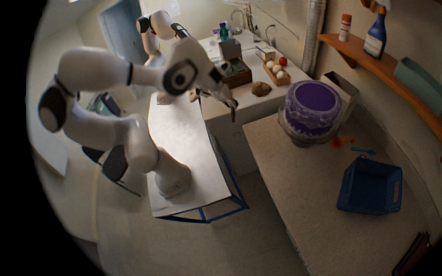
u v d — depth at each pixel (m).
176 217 0.568
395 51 0.377
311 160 0.561
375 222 0.281
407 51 0.319
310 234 0.330
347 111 0.560
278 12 1.169
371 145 0.556
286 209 0.420
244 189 1.257
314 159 0.562
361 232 0.274
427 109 0.185
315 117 0.411
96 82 0.173
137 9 2.529
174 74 0.322
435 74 0.212
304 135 0.477
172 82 0.324
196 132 0.804
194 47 0.360
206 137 0.776
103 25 1.280
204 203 0.503
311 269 0.215
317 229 0.340
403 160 0.386
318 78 0.982
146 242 0.651
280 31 1.268
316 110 0.429
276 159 0.583
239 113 0.754
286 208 0.423
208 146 0.732
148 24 0.557
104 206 0.768
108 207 0.788
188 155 0.690
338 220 0.346
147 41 0.682
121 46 1.948
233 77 0.815
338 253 0.239
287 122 0.525
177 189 0.535
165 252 0.633
